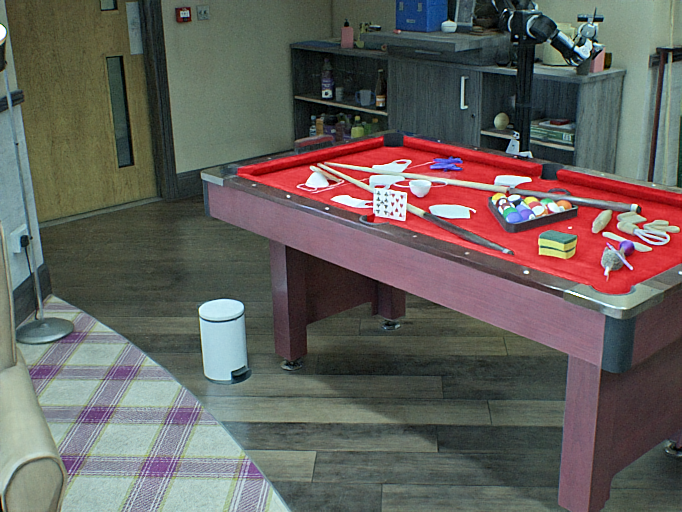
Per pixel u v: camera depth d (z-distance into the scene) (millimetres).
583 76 4424
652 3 4424
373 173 3278
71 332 3809
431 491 2679
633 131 4679
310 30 6163
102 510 2616
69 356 3590
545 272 2193
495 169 3293
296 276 3309
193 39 5566
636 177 4733
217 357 3326
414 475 2760
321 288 3522
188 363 3520
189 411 3152
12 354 2149
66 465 2845
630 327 1999
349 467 2809
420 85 5221
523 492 2664
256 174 3273
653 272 2173
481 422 3049
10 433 1863
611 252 2306
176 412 3147
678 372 2620
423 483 2719
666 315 2111
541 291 2135
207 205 3224
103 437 3000
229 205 3115
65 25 5105
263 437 2989
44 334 3736
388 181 3152
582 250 2444
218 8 5631
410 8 5182
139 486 2727
